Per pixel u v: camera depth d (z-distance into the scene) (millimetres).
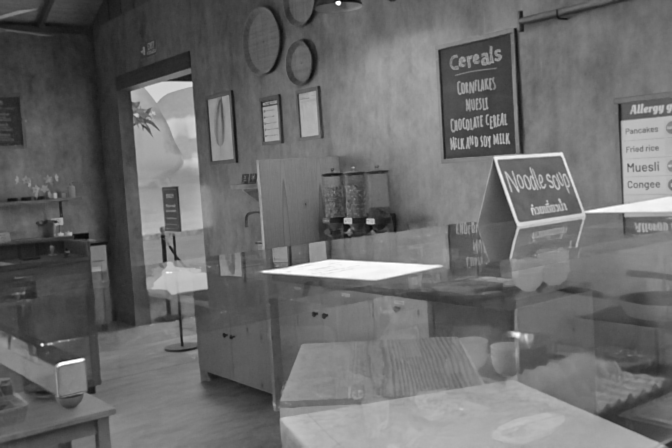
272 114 5654
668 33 3262
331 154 5158
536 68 3804
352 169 4998
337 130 5084
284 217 4834
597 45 3529
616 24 3446
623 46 3429
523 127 3898
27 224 7827
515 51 3875
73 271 5334
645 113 3367
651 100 3339
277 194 4800
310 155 5345
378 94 4735
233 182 6197
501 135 4002
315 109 5238
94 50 8219
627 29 3406
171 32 6803
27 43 7803
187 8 6535
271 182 4772
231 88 6090
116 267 8287
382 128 4734
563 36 3666
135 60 7441
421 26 4395
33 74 7843
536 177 935
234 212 6227
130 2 7411
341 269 594
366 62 4796
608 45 3486
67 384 395
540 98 3801
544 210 922
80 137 8141
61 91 8015
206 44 6338
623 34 3423
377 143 4783
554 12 3615
